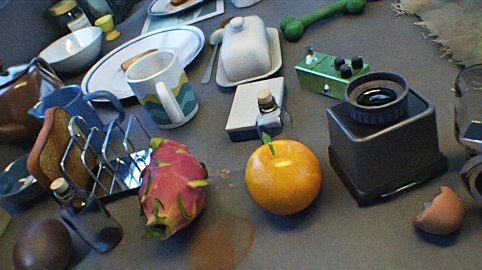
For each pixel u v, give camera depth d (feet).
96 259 1.398
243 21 1.980
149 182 1.258
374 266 1.048
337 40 2.018
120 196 1.626
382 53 1.797
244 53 1.892
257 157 1.189
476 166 0.951
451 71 1.546
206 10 2.959
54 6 3.121
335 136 1.211
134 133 1.972
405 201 1.169
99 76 2.564
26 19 2.950
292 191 1.125
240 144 1.629
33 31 2.995
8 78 2.060
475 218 1.058
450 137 1.297
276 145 1.197
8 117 2.066
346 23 2.125
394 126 1.045
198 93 2.070
